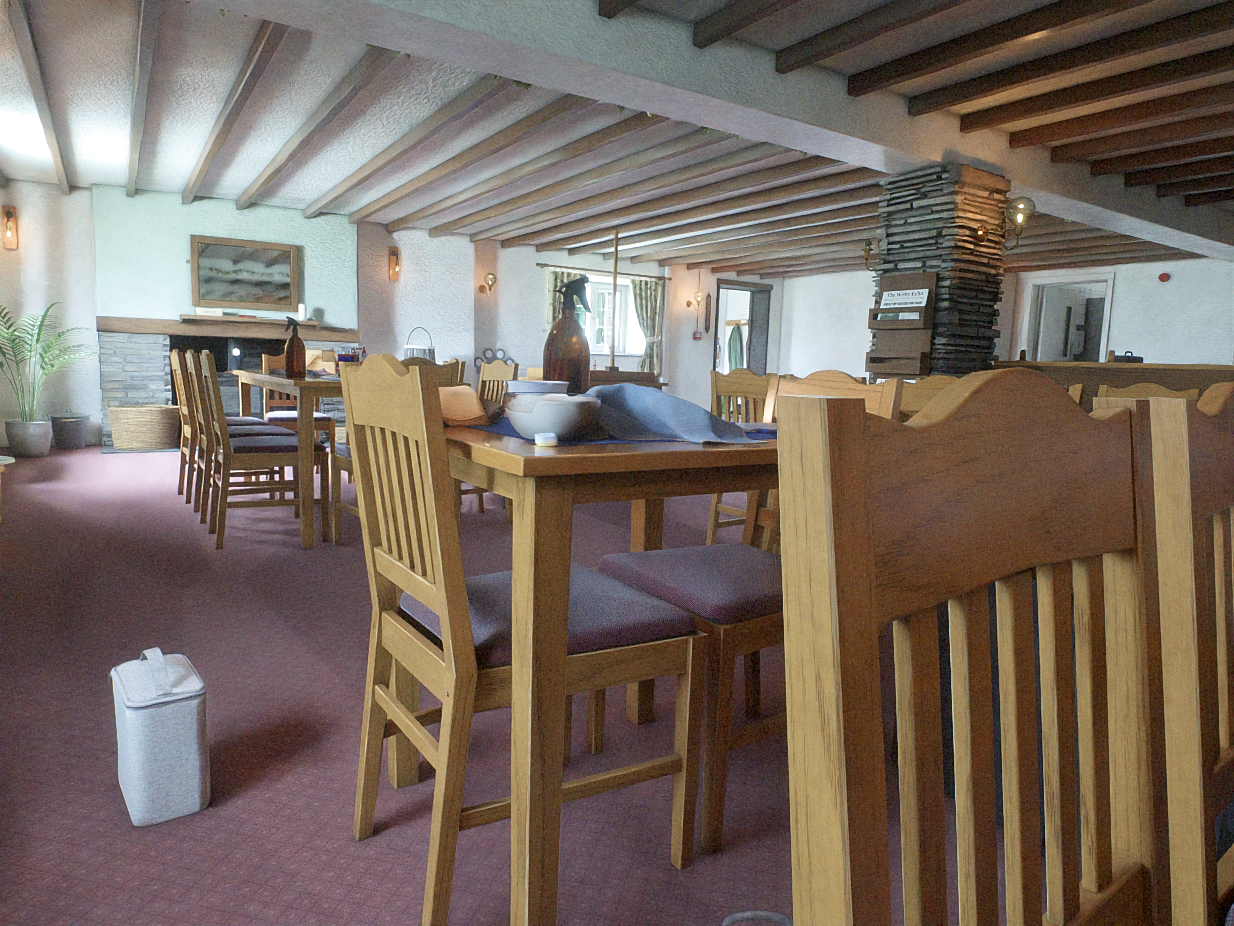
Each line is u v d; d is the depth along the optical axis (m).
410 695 1.537
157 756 1.389
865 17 2.929
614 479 1.039
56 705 1.849
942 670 1.580
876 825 0.324
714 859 1.362
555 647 1.017
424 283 8.269
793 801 0.332
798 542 0.323
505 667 1.124
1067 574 0.463
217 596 2.728
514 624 1.033
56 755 1.622
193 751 1.427
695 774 1.318
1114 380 3.756
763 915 1.046
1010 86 3.392
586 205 6.400
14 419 6.520
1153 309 8.303
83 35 3.356
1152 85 3.300
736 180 5.522
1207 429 0.639
